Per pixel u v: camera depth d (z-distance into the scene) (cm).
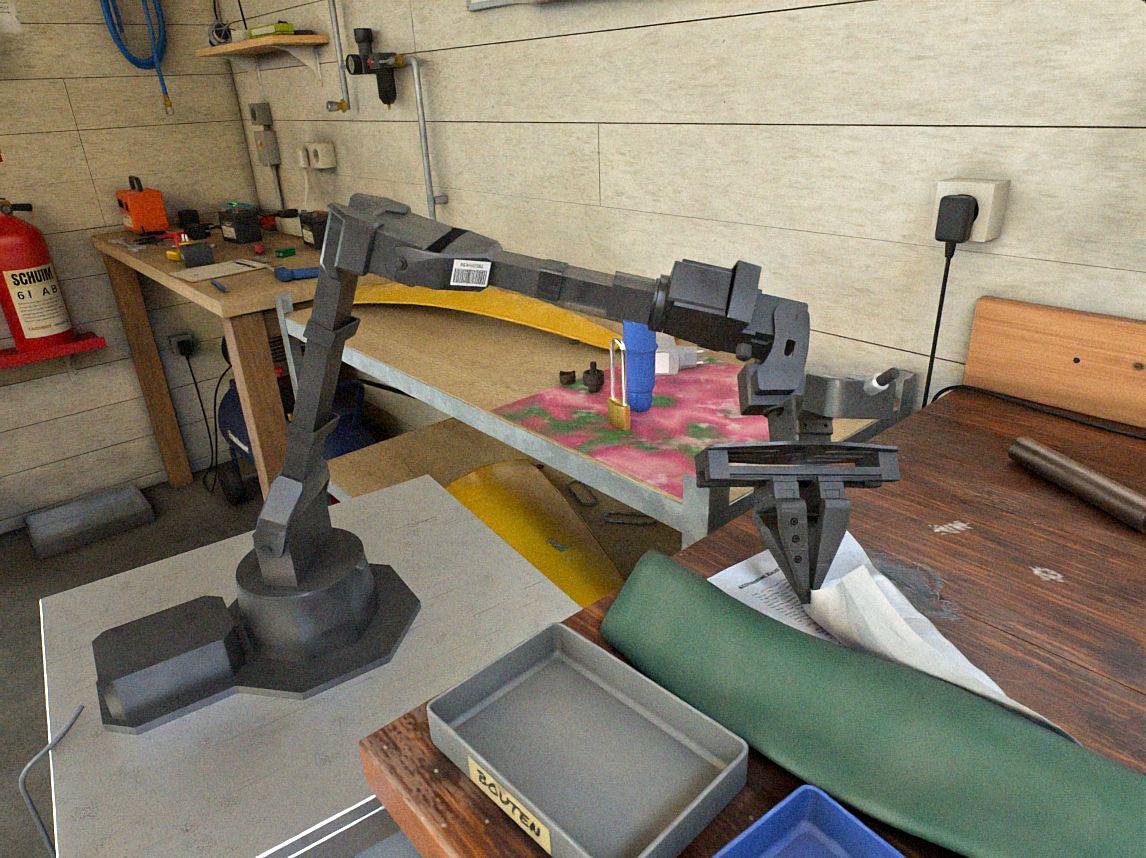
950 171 93.5
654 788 44.1
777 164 111.2
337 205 58.0
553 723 48.9
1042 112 84.4
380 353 133.2
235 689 70.6
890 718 42.4
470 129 164.9
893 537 67.1
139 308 250.6
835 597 53.0
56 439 252.7
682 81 119.4
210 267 186.5
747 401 58.5
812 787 40.5
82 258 242.9
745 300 56.8
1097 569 61.6
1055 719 47.8
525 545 132.0
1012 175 88.5
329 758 63.5
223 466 256.6
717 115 116.4
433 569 87.8
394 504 102.1
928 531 67.7
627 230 138.3
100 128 236.2
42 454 251.3
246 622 74.2
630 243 138.7
